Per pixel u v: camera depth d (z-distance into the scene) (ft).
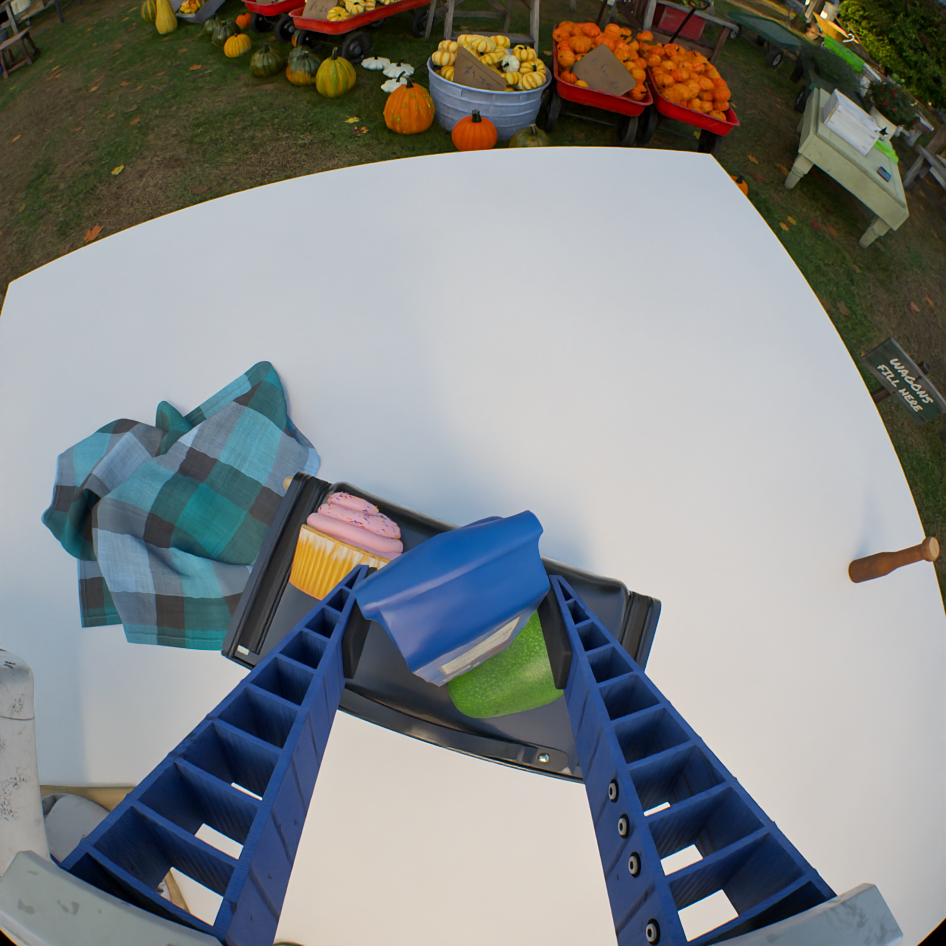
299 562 0.797
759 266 2.188
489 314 1.867
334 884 1.105
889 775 1.303
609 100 5.414
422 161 2.183
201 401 1.630
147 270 1.822
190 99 6.378
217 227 1.932
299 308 1.802
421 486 1.602
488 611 0.310
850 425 1.898
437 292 1.882
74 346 1.659
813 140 5.736
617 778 0.182
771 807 1.275
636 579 1.557
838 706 1.426
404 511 1.007
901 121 8.598
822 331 2.090
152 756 1.180
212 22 7.131
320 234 1.949
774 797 1.290
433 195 2.091
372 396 1.698
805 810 1.264
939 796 1.232
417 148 5.963
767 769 1.333
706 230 2.228
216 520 1.460
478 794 1.271
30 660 1.205
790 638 1.519
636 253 2.085
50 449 1.494
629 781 0.177
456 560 0.311
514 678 0.746
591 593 0.967
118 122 6.165
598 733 0.219
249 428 1.565
